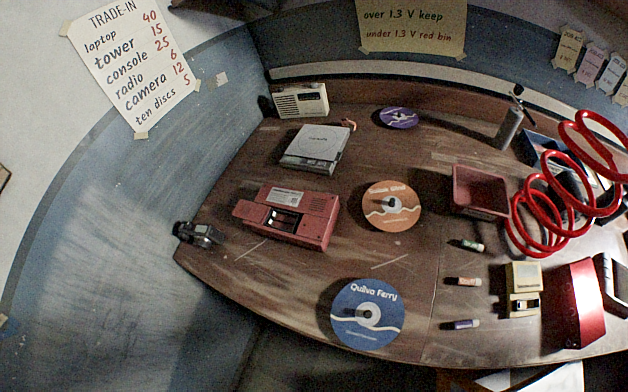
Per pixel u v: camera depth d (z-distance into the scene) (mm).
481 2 193
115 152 251
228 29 413
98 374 144
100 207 233
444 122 470
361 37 422
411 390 545
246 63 529
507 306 186
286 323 283
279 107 604
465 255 270
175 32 280
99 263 227
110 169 247
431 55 386
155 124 324
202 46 364
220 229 429
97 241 227
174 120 367
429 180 377
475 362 161
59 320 111
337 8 368
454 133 438
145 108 288
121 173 272
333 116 587
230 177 529
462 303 228
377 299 265
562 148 277
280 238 363
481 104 405
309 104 568
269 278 337
